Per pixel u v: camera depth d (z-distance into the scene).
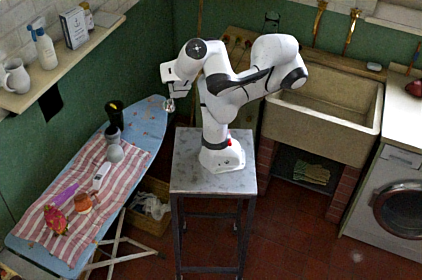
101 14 1.802
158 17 2.477
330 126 1.985
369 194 2.177
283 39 1.351
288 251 2.405
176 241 1.873
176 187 1.618
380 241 2.382
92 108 2.040
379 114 2.015
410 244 2.285
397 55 2.191
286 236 2.480
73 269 1.358
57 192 1.589
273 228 2.519
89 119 2.041
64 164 1.932
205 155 1.670
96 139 1.812
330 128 1.993
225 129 1.585
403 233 2.200
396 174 2.011
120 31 2.095
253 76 1.278
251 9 2.402
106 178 1.652
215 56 1.218
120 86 2.258
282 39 1.349
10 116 1.496
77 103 1.900
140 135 1.844
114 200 1.573
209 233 2.476
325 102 2.410
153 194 2.626
